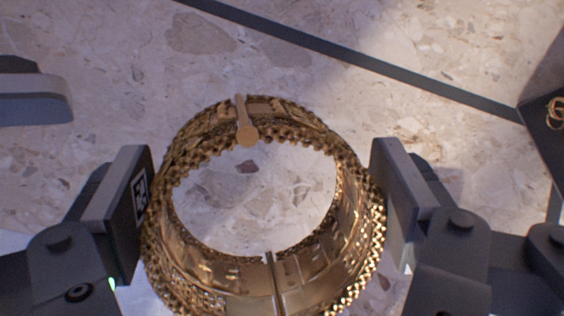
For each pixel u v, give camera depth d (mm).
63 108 109
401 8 351
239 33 328
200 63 319
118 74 309
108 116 303
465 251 79
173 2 325
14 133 292
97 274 74
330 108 327
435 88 343
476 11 361
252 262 153
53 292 71
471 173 334
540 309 84
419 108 338
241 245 300
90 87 304
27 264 83
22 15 307
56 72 303
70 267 76
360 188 123
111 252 94
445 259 77
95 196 96
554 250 79
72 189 291
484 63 353
